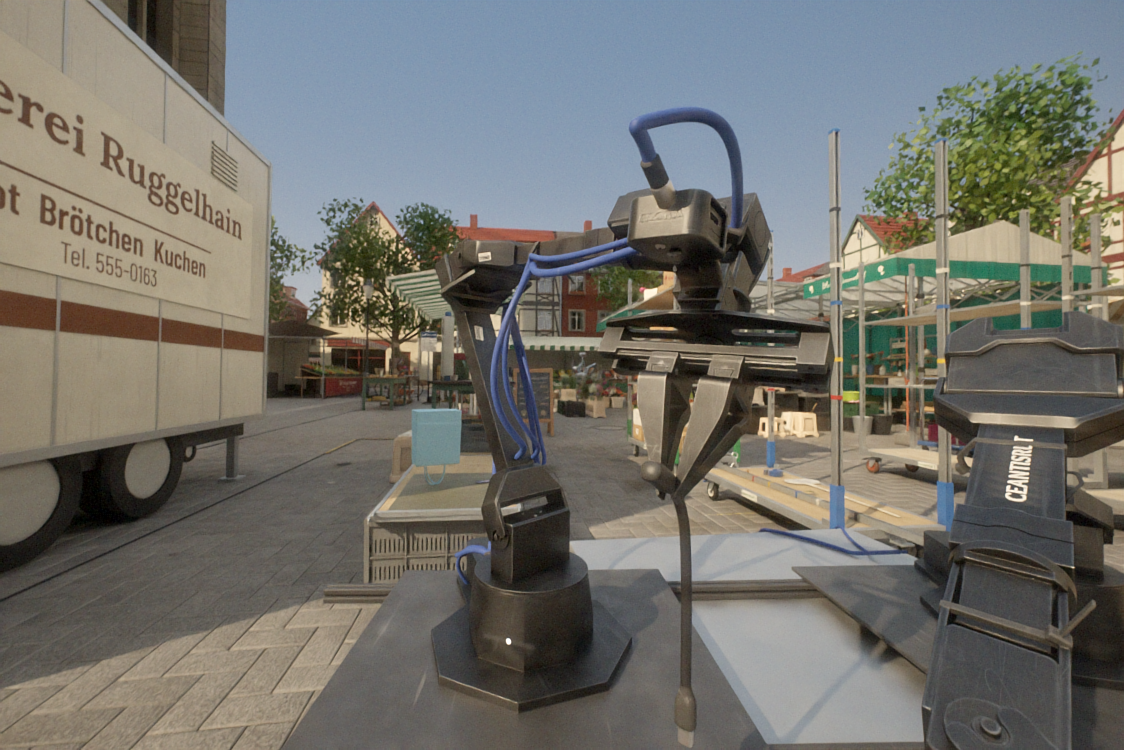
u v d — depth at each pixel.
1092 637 0.467
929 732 0.174
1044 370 0.344
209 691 1.212
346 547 2.242
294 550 2.192
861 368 4.162
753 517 2.783
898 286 8.592
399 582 0.644
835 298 1.944
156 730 1.081
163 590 1.775
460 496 1.932
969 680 0.185
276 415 9.439
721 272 0.289
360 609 1.649
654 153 0.227
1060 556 0.225
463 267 0.523
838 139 1.964
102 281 2.276
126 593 1.747
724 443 0.289
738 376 0.277
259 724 1.105
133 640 1.442
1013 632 0.198
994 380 0.359
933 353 8.012
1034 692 0.176
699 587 0.653
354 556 2.128
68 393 2.116
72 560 2.054
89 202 2.203
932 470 4.239
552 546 0.506
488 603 0.456
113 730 1.081
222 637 1.458
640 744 0.361
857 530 1.926
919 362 5.922
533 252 0.475
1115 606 0.465
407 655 0.474
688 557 0.303
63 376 2.092
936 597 0.590
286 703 1.169
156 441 2.736
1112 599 0.466
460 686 0.419
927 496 3.292
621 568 0.765
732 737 0.369
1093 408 0.300
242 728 1.088
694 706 0.301
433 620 0.544
